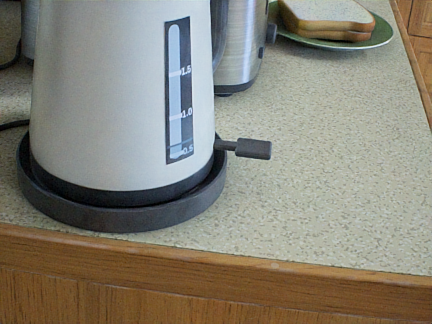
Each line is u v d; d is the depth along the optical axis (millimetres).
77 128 530
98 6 487
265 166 657
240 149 598
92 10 489
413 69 875
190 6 514
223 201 605
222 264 539
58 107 530
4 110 709
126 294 565
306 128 723
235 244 558
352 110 765
